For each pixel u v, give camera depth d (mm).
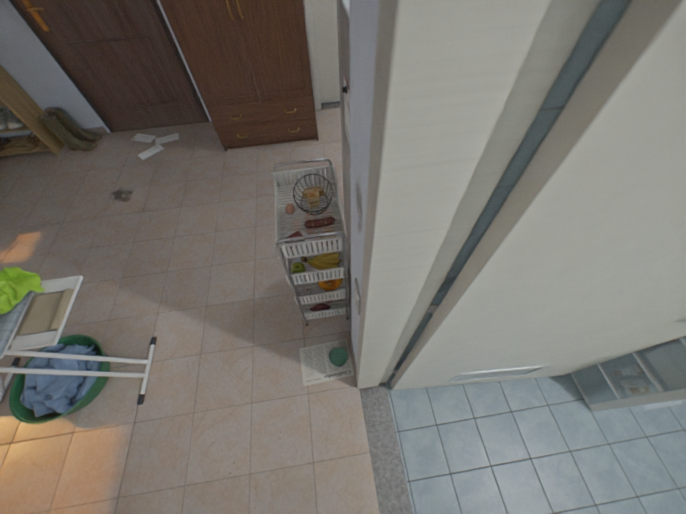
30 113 2604
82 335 1687
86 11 2220
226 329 1819
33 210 2428
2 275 1033
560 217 382
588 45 351
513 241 422
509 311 673
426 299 688
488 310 656
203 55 2106
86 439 1514
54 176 2656
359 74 404
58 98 2679
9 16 2181
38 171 2701
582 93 272
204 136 2929
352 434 1494
